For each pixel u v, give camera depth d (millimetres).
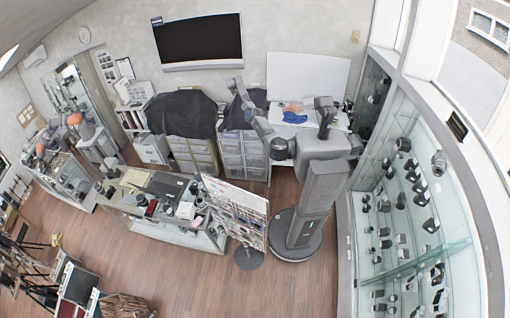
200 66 1799
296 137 1042
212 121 1991
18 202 2169
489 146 489
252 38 1617
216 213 1247
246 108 1341
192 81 2042
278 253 1767
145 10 1415
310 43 1569
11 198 1896
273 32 1547
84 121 1991
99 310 1200
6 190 1823
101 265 1781
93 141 2072
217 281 1797
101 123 2729
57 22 1163
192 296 1670
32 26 614
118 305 1311
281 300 1644
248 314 1553
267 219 1023
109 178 1571
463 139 522
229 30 1494
